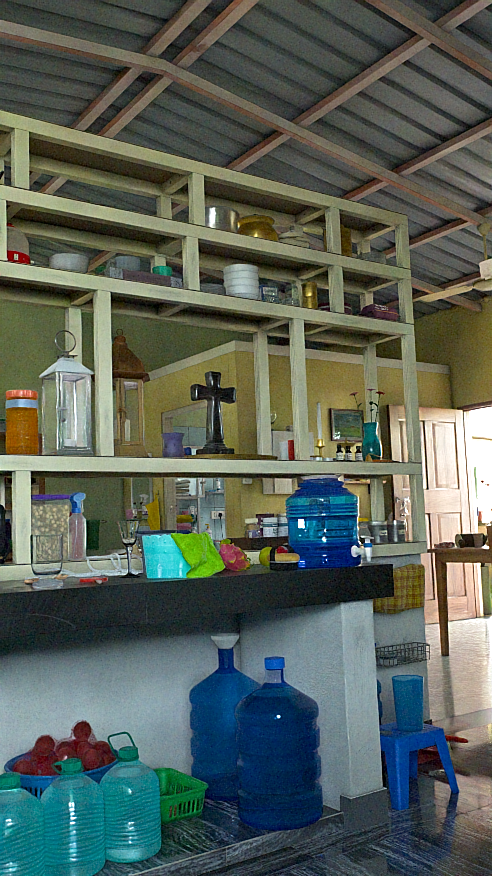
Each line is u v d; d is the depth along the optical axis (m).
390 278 3.821
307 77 4.989
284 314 3.402
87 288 2.910
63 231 3.161
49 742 2.424
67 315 3.150
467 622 7.791
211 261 3.540
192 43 4.730
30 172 6.303
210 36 4.613
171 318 3.395
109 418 2.900
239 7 4.366
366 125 5.433
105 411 2.894
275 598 2.494
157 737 2.917
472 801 2.828
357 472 3.537
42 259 8.159
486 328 8.111
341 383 7.611
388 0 4.170
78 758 2.302
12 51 4.706
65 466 2.788
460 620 7.968
